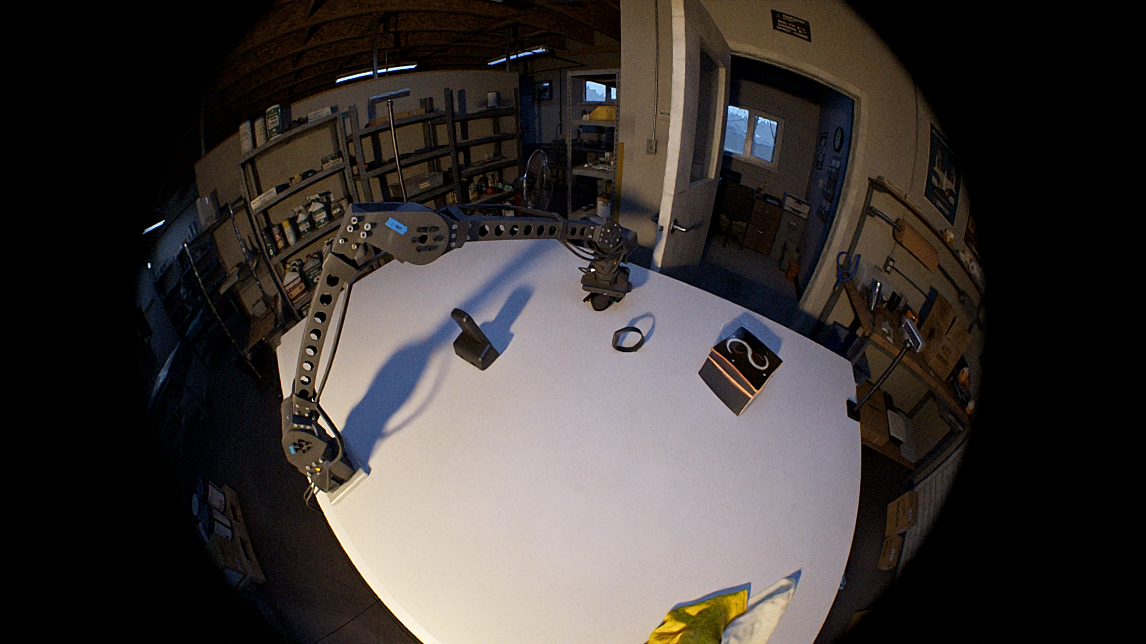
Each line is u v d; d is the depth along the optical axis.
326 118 1.028
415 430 0.480
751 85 2.153
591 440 0.479
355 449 0.424
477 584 0.266
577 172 2.021
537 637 0.196
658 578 0.269
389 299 0.825
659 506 0.370
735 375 0.479
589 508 0.379
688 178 0.922
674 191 0.855
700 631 0.157
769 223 2.752
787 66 0.644
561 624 0.217
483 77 2.203
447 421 0.503
